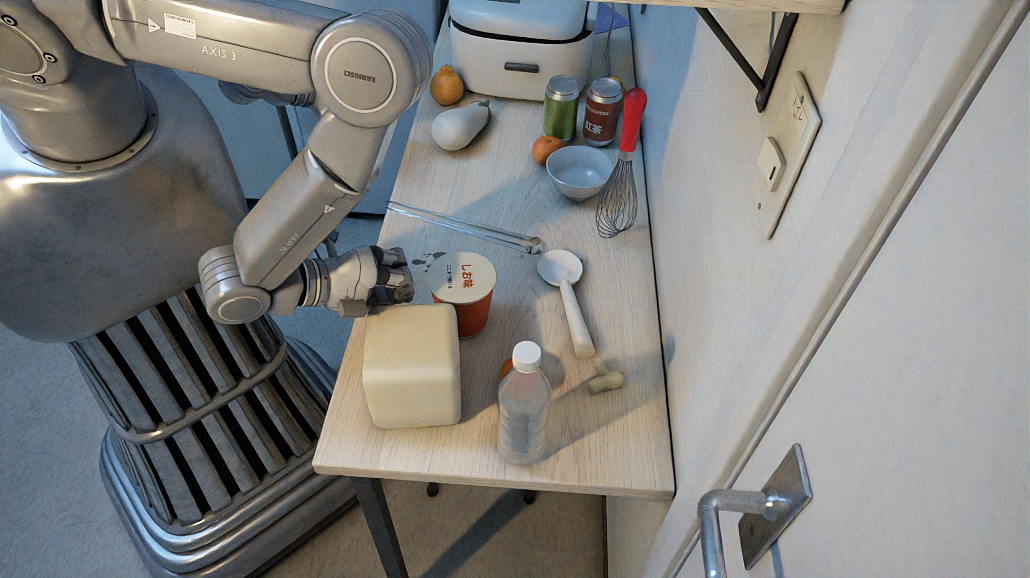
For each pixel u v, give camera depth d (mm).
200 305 1042
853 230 394
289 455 1377
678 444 846
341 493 1449
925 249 341
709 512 495
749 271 612
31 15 570
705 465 666
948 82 316
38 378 1757
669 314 955
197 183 847
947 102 324
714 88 785
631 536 1146
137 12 578
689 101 917
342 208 678
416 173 1236
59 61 607
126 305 878
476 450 862
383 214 2217
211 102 1865
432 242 1116
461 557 1475
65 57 606
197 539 1271
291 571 1446
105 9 573
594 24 1310
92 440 1641
